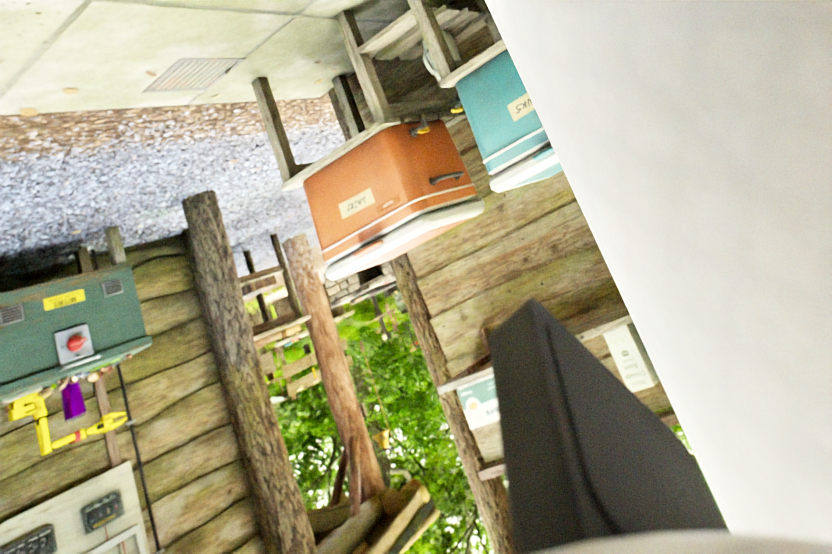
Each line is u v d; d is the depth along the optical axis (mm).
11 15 1613
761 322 70
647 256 84
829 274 64
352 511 5074
